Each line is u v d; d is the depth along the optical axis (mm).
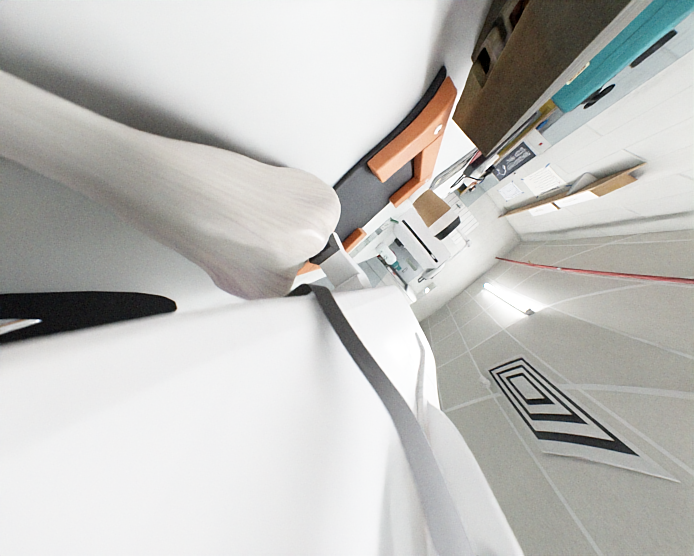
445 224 247
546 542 912
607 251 1734
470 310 2570
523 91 67
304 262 69
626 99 1369
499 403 1175
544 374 1153
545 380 1135
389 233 503
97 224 51
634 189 1585
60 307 59
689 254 1479
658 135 1398
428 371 70
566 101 1195
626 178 1522
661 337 1145
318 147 65
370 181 125
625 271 1505
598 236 1948
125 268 62
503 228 2976
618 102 1384
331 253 83
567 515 911
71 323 57
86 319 58
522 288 1941
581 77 1140
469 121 86
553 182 1805
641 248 1637
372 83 59
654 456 919
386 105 70
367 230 282
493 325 1836
